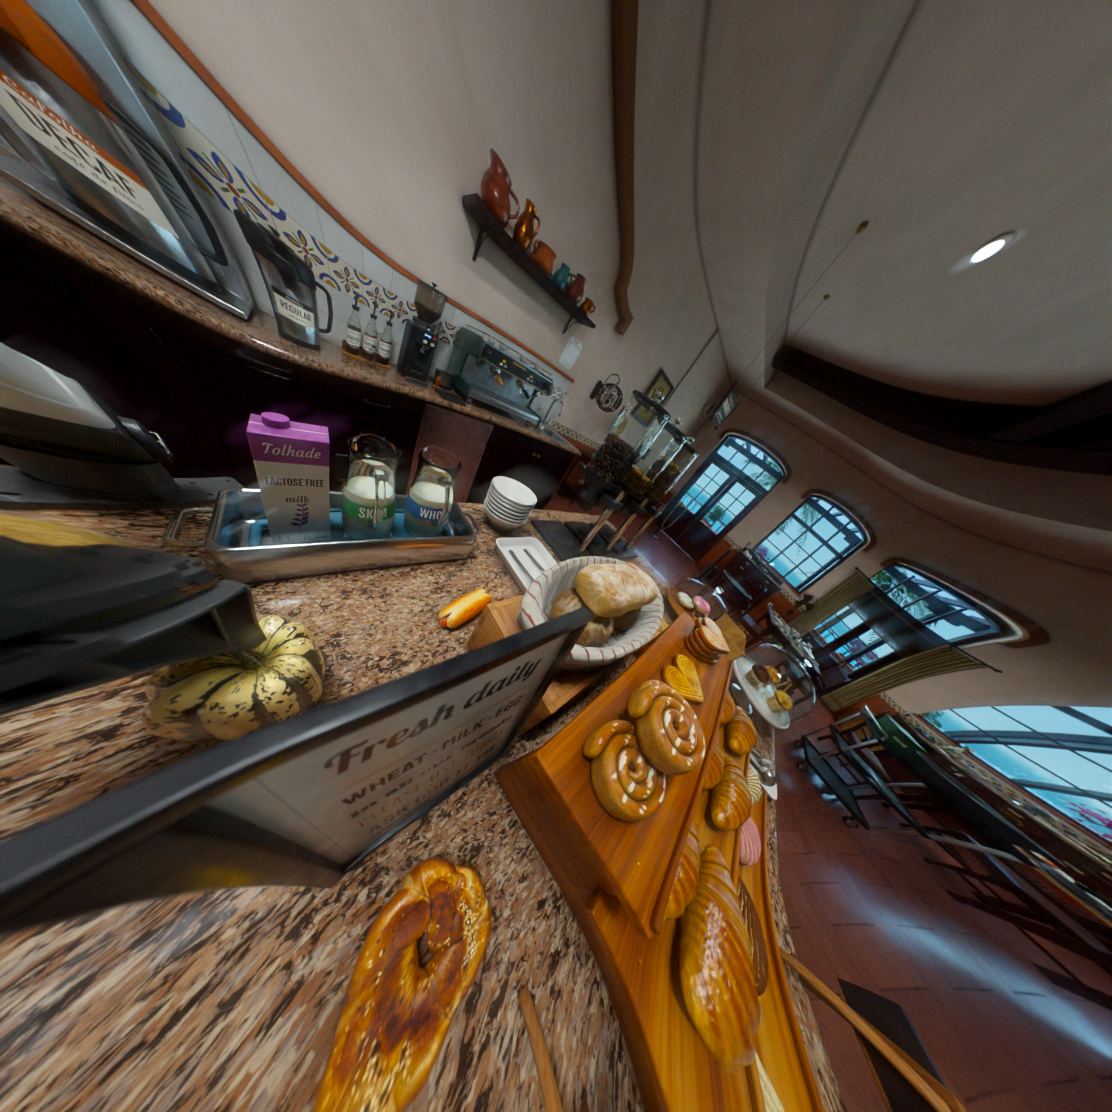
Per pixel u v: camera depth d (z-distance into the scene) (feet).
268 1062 0.498
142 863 0.188
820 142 4.678
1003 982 5.677
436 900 0.626
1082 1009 6.655
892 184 5.175
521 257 4.541
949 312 5.998
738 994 0.567
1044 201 4.855
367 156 3.256
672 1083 0.524
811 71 4.119
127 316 2.410
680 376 11.850
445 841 0.809
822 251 6.258
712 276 7.622
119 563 0.385
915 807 8.227
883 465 9.945
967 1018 4.516
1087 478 7.429
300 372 3.204
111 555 0.410
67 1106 0.460
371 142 3.228
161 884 0.213
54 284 2.282
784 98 4.327
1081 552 8.275
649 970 0.595
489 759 1.070
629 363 9.516
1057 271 5.245
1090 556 8.290
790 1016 0.872
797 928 3.716
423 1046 0.517
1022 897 6.722
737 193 5.289
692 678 1.316
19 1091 0.459
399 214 3.615
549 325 6.709
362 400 4.081
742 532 16.702
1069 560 8.714
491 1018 0.609
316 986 0.537
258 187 3.062
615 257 5.946
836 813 6.631
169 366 2.624
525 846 0.920
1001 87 4.474
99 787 0.575
